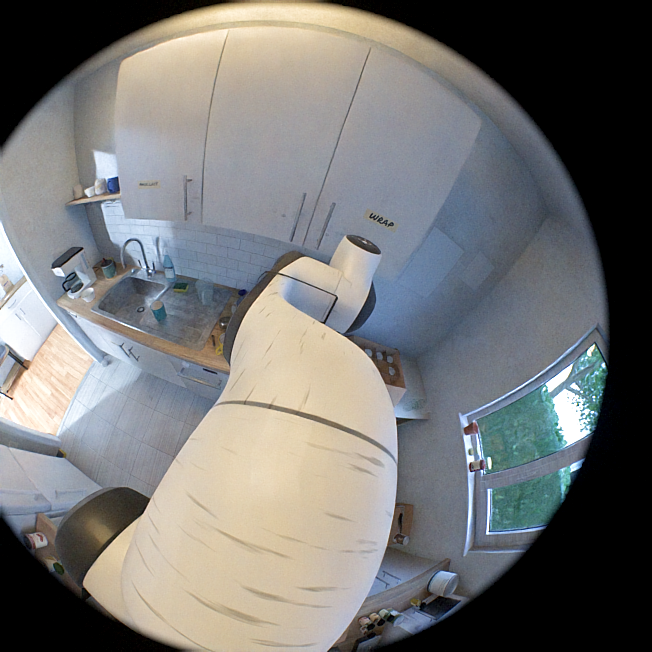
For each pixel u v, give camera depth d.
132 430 1.142
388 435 0.055
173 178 0.429
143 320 0.879
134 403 1.293
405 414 1.034
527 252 0.368
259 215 0.529
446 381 1.027
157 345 0.810
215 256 1.030
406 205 0.392
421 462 0.943
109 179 0.505
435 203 0.347
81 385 1.158
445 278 0.805
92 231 0.884
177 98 0.198
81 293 0.829
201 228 0.887
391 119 0.207
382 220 0.455
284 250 0.938
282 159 0.376
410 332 1.219
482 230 0.495
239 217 0.542
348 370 0.075
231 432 0.052
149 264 1.131
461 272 0.732
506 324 0.578
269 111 0.260
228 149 0.359
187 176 0.427
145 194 0.468
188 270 1.141
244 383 0.076
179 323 0.927
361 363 0.085
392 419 0.065
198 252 1.018
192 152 0.361
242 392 0.070
